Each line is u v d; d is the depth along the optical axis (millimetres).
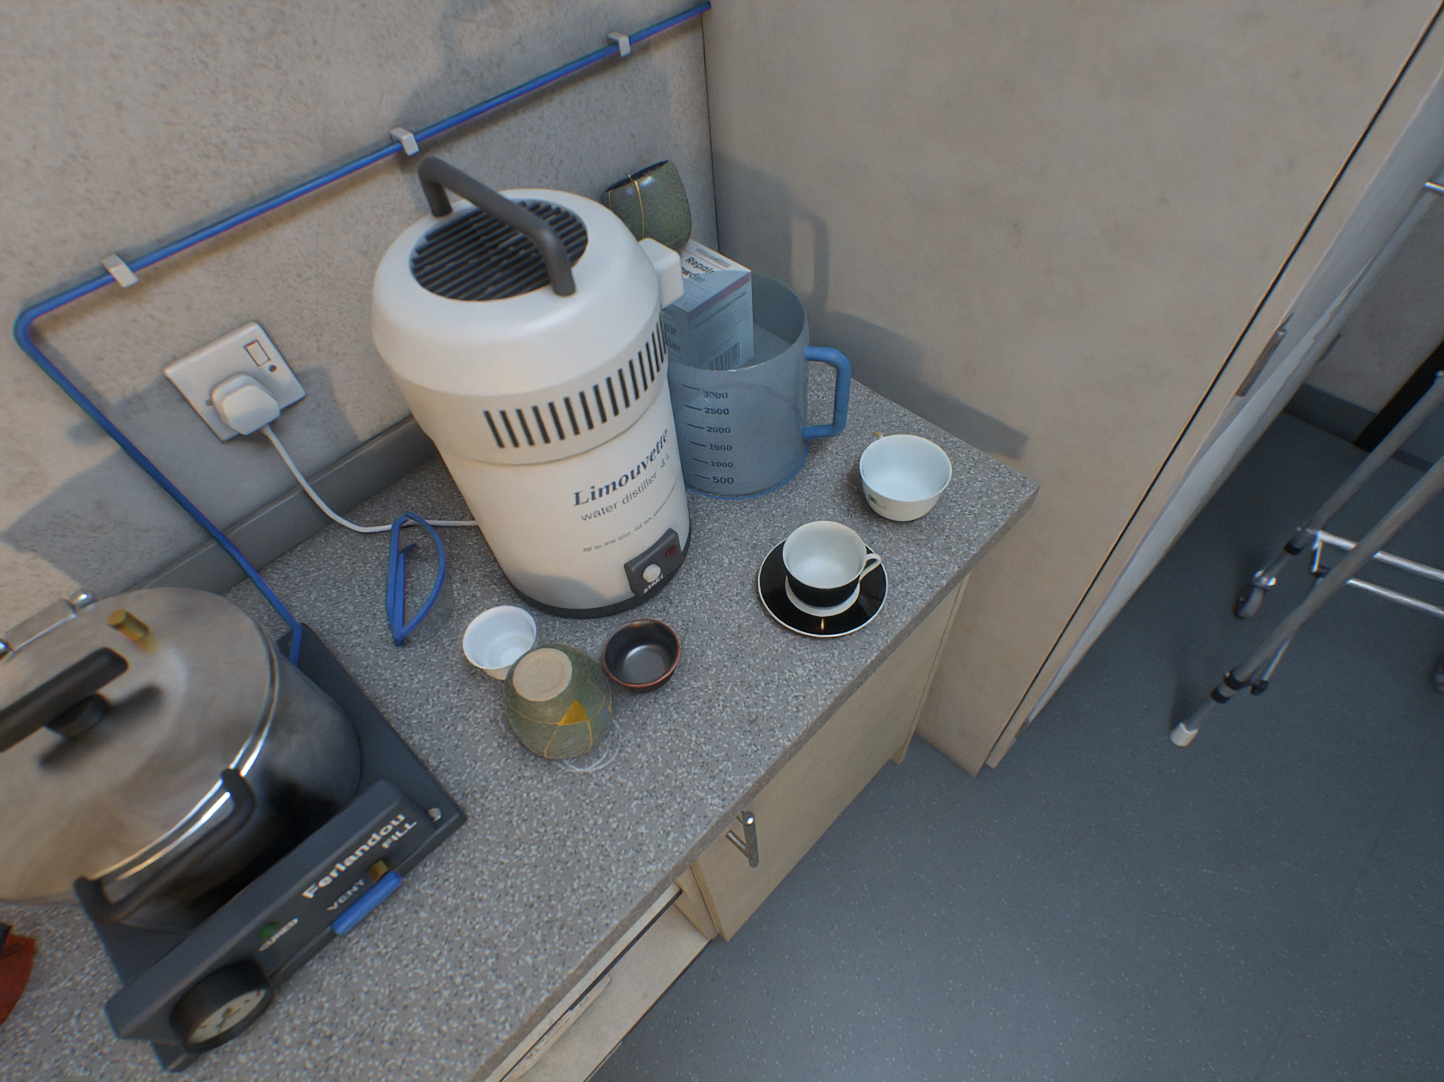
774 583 762
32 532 647
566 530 638
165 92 551
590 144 828
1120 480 830
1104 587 953
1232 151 570
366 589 791
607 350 520
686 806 646
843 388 764
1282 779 1522
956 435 966
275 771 538
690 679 714
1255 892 1407
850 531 732
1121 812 1500
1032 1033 1297
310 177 649
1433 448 1993
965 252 788
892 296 896
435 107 691
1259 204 579
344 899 580
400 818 573
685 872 895
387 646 750
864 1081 1270
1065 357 782
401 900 613
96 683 490
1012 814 1507
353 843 549
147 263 585
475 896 612
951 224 779
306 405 760
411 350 506
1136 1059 1270
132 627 530
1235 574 1801
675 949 1245
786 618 735
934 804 1526
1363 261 951
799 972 1366
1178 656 1687
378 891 570
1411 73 480
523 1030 571
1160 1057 1270
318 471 811
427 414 547
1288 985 1321
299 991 579
